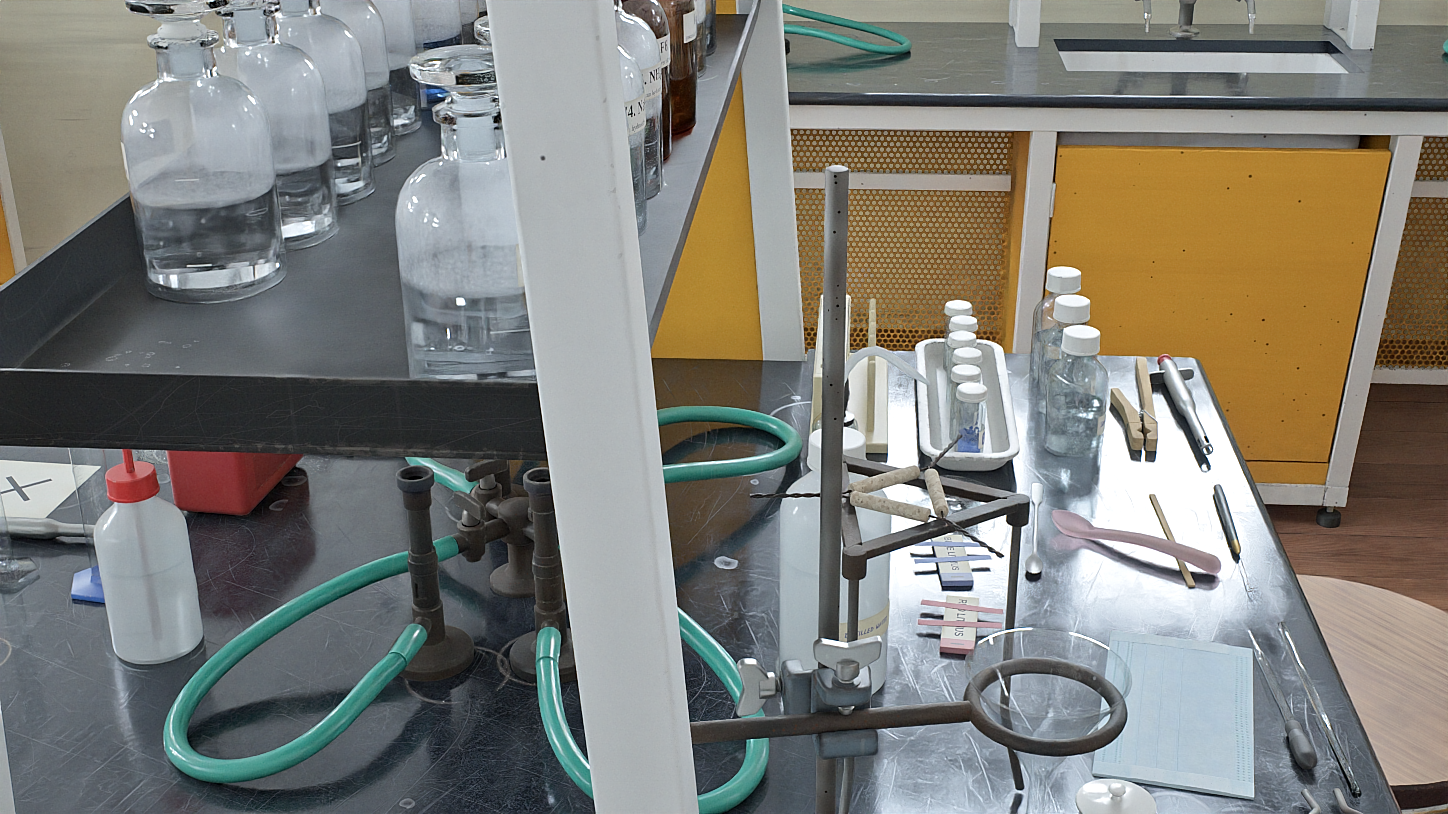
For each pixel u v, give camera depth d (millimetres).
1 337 801
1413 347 3651
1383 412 3512
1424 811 1317
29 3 3600
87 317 867
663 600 697
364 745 1108
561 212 629
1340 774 1069
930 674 1177
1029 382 1638
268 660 1203
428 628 1174
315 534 1372
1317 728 1115
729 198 1638
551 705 1084
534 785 1068
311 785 1070
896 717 787
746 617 1249
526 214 630
